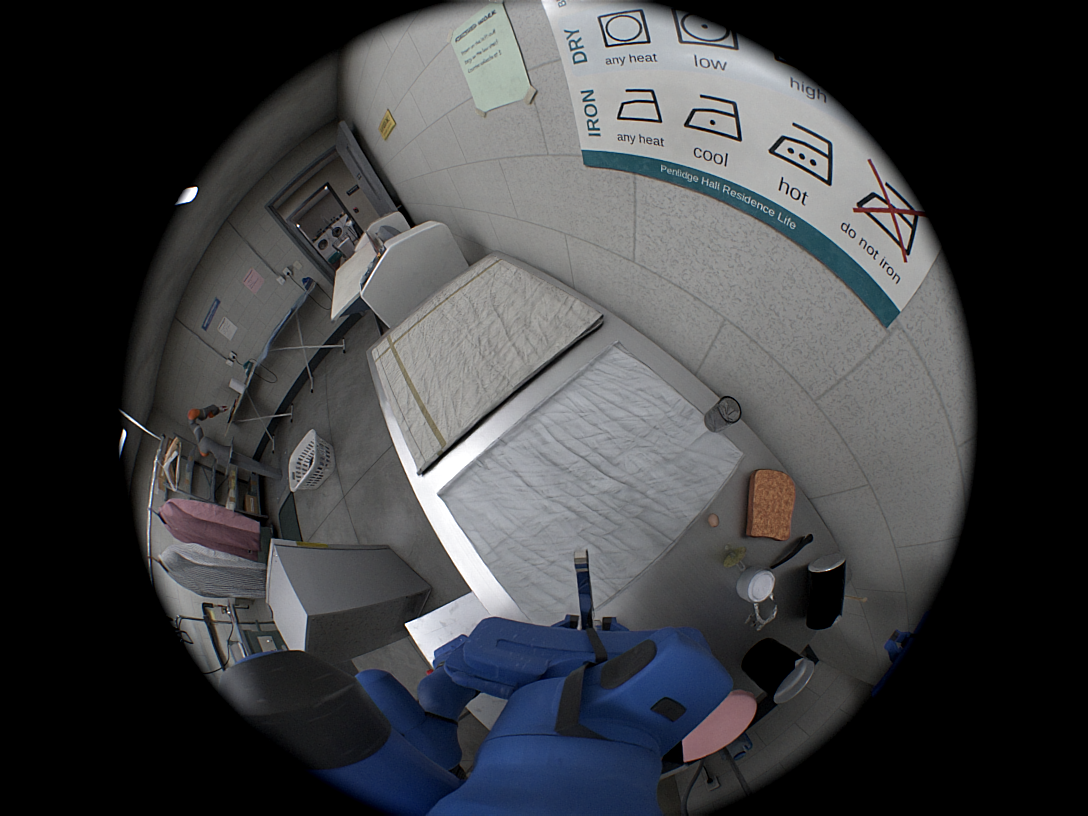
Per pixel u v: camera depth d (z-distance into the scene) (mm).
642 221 304
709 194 177
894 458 96
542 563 378
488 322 610
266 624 767
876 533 129
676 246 294
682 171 176
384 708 134
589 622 186
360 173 970
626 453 423
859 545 176
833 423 209
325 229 4774
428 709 206
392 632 856
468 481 460
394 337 691
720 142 103
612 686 61
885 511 112
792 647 175
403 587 980
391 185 1149
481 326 609
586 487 415
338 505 1504
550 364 527
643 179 232
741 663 209
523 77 125
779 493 308
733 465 370
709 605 289
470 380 548
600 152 228
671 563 339
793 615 214
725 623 264
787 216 116
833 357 169
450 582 1162
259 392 1795
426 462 478
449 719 187
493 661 115
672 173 189
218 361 1029
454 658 120
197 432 652
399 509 1391
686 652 64
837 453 217
